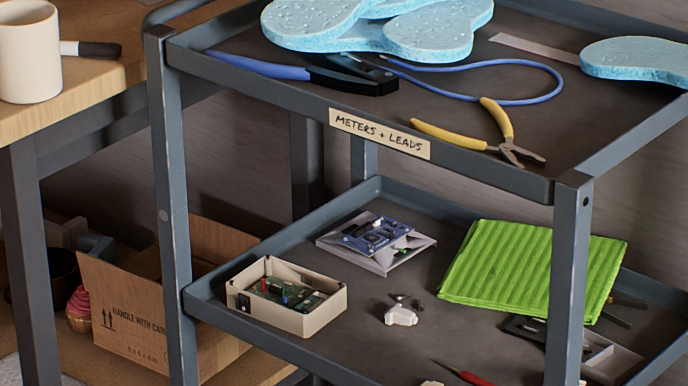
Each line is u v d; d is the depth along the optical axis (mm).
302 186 2349
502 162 1592
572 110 1750
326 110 1721
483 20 1908
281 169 2454
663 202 2018
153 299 2342
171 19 1926
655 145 1993
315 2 1854
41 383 2034
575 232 1562
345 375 1868
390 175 2309
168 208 1959
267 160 2466
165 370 2415
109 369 2435
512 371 1905
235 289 2007
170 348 2068
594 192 2083
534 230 2110
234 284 2029
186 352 2063
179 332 2042
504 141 1684
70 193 2833
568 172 1563
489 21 1958
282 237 2137
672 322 1990
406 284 2070
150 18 1899
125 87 1944
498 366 1914
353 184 2271
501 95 1784
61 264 2622
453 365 1917
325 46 1832
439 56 1793
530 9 1982
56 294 2548
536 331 1959
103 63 1937
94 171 2763
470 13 1899
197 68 1829
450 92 1780
